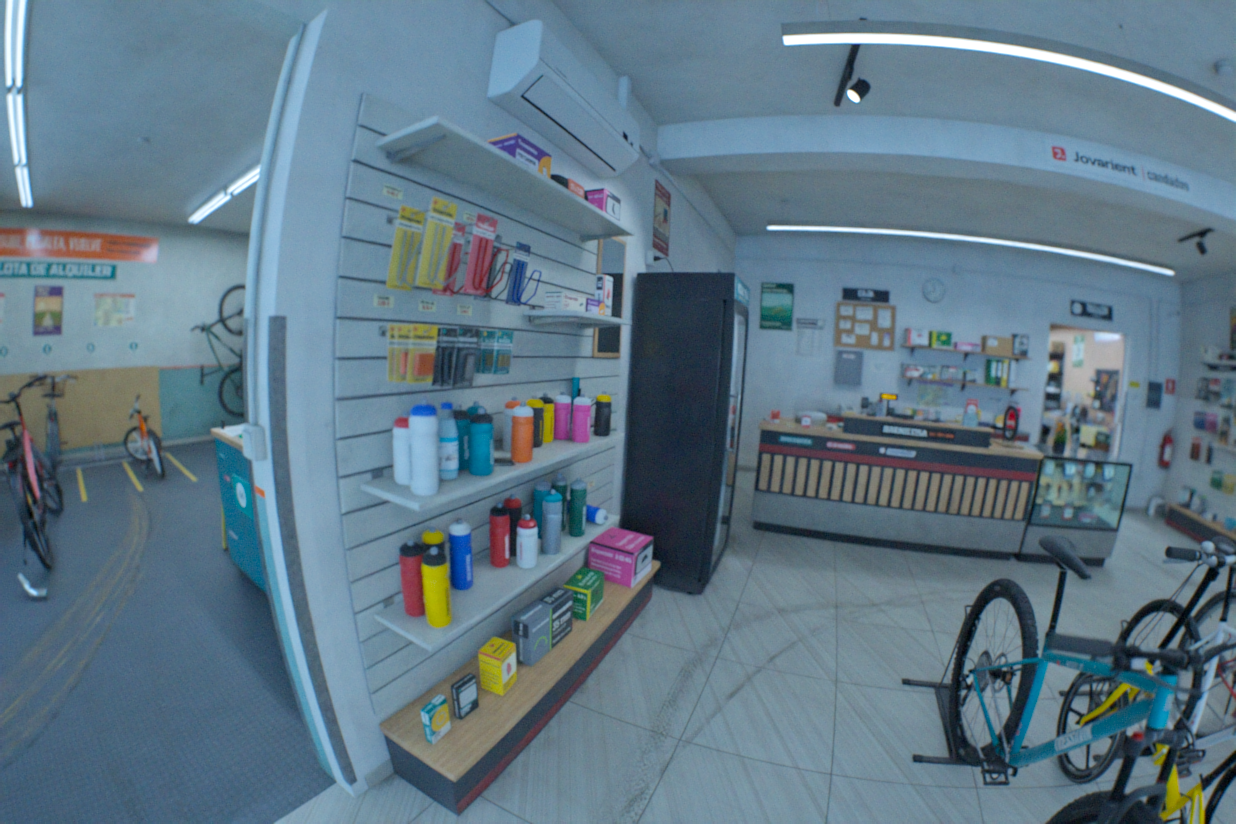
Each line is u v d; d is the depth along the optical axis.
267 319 0.879
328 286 0.981
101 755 0.684
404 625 1.114
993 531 2.776
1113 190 1.589
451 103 1.232
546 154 1.393
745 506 4.325
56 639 1.033
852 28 1.248
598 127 1.706
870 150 2.242
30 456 1.711
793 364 5.373
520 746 1.358
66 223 2.858
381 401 1.151
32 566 1.380
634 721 1.577
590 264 2.130
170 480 3.417
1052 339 6.698
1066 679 1.330
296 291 0.904
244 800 0.847
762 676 1.845
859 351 4.934
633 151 2.002
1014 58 1.260
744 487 4.973
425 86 1.125
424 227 1.213
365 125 0.965
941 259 4.451
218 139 2.437
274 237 0.855
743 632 2.222
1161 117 0.988
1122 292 3.307
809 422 3.467
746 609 2.458
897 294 4.740
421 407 1.039
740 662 1.963
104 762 0.667
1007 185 2.543
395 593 1.222
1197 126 0.832
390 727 1.137
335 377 1.019
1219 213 1.070
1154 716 0.329
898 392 4.827
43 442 2.875
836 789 1.141
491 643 1.436
